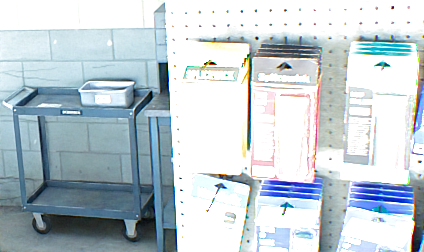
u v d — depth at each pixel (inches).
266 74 62.21
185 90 65.47
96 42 229.85
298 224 64.92
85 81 234.06
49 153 243.93
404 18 63.58
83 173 242.16
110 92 217.34
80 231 233.09
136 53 227.03
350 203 63.49
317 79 62.46
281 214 62.13
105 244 224.61
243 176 71.10
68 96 233.28
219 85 64.52
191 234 72.14
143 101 219.30
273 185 67.24
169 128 229.95
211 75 64.52
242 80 64.43
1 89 243.14
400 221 60.45
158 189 211.65
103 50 229.84
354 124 61.51
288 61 61.45
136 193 218.19
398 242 61.07
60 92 235.14
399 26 63.85
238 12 67.43
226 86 64.35
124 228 224.05
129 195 233.93
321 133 67.99
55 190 241.89
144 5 222.68
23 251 225.32
